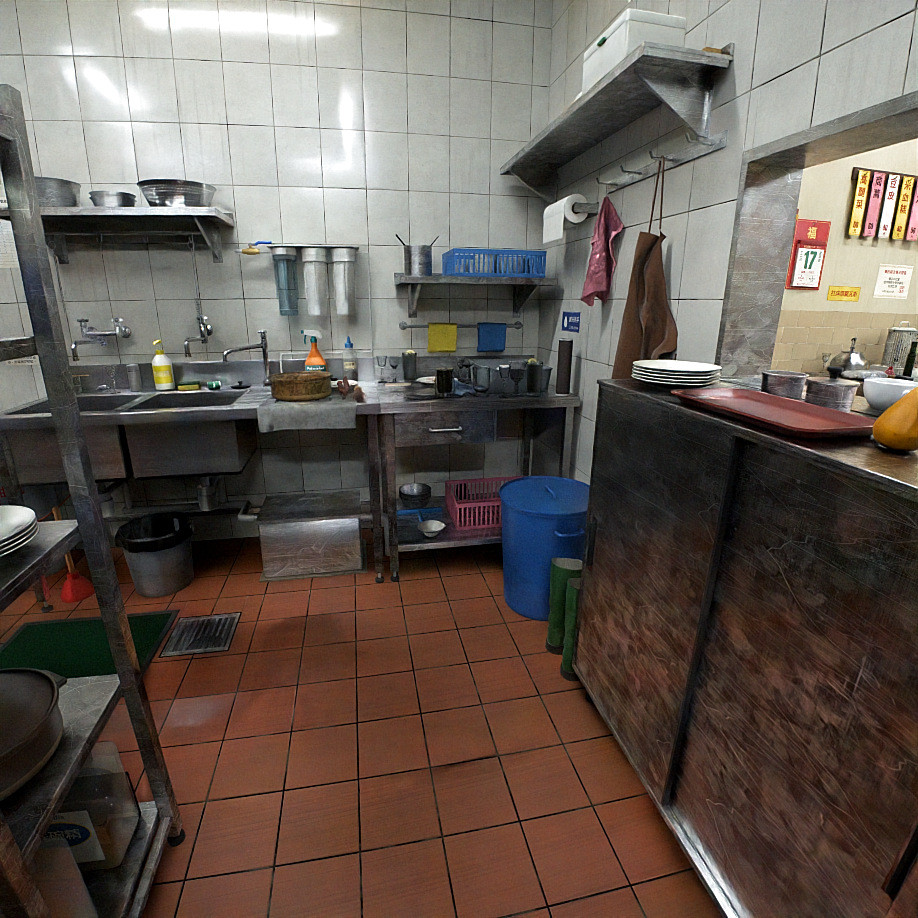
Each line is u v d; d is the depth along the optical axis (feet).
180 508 8.020
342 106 7.207
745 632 2.878
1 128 2.185
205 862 3.620
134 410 6.153
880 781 2.072
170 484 8.347
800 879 2.498
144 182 6.200
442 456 9.181
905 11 2.633
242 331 7.866
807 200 9.106
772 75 3.602
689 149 4.579
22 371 7.380
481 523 7.961
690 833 3.451
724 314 4.314
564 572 5.604
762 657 2.752
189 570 7.326
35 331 2.538
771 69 3.605
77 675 5.460
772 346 4.431
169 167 6.996
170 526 7.565
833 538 2.286
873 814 2.102
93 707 3.023
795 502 2.493
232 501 8.193
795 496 2.492
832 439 2.482
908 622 1.951
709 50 3.985
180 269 7.424
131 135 6.780
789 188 4.015
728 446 2.872
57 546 2.667
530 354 8.936
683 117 4.295
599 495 4.517
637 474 3.867
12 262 6.929
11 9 6.047
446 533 7.804
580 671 5.120
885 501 2.032
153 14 6.402
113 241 7.128
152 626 6.361
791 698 2.557
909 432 2.192
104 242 7.107
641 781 3.970
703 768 3.295
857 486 2.155
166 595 7.069
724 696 3.073
